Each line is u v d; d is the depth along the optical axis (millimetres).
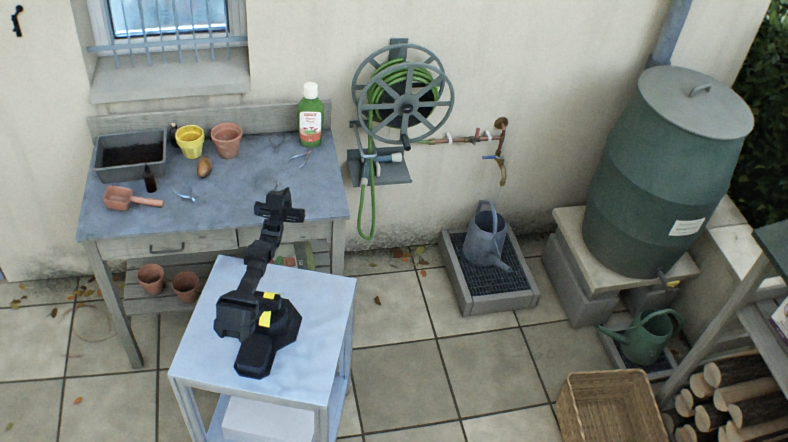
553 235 3079
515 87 2617
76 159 2406
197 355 1827
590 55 2570
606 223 2581
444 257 3133
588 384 2557
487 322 2917
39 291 2791
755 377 2192
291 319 1942
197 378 1774
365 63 2299
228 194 2166
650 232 2456
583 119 2827
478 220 3041
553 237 3069
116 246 2041
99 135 2205
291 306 1977
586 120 2835
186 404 1894
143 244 2061
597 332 2925
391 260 3134
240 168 2266
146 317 2759
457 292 2967
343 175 2777
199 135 2275
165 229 2026
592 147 2971
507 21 2375
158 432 2384
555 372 2751
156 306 2522
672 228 2412
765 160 2867
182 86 2243
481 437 2503
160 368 2588
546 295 3061
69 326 2677
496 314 2954
